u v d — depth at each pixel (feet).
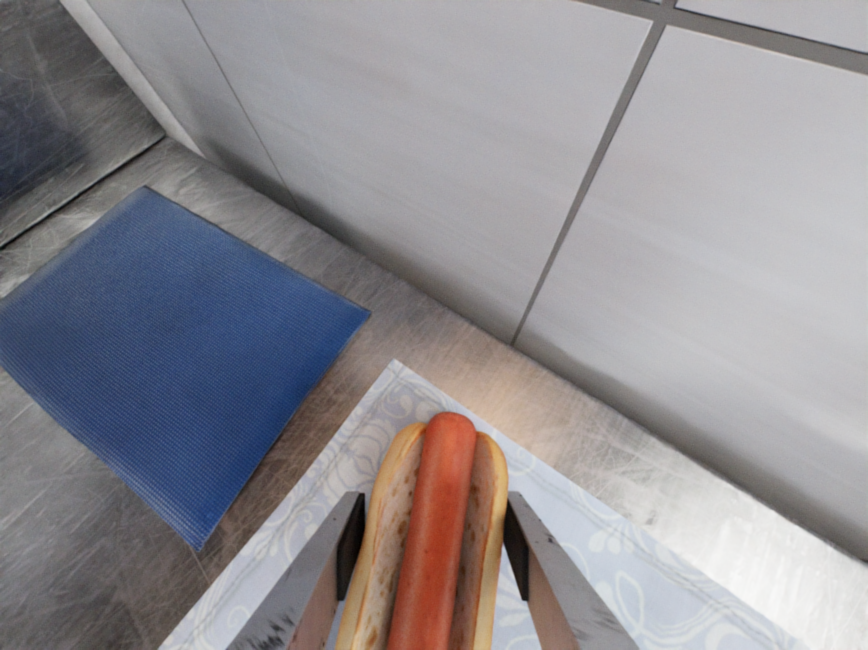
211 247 0.675
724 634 0.392
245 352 0.568
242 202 0.735
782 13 0.183
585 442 0.491
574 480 0.471
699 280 0.337
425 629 0.316
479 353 0.557
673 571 0.419
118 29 0.713
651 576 0.419
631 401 0.602
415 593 0.327
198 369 0.560
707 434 0.536
